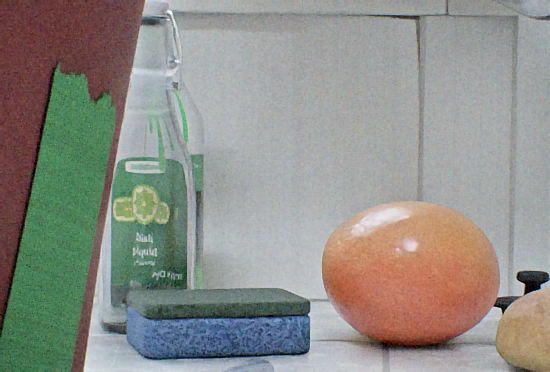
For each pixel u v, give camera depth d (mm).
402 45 1027
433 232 816
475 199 1028
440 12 1014
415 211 830
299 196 1037
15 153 189
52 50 194
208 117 1039
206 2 1025
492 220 1028
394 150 1031
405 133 1029
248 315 796
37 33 191
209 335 790
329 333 887
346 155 1033
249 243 1041
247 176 1039
